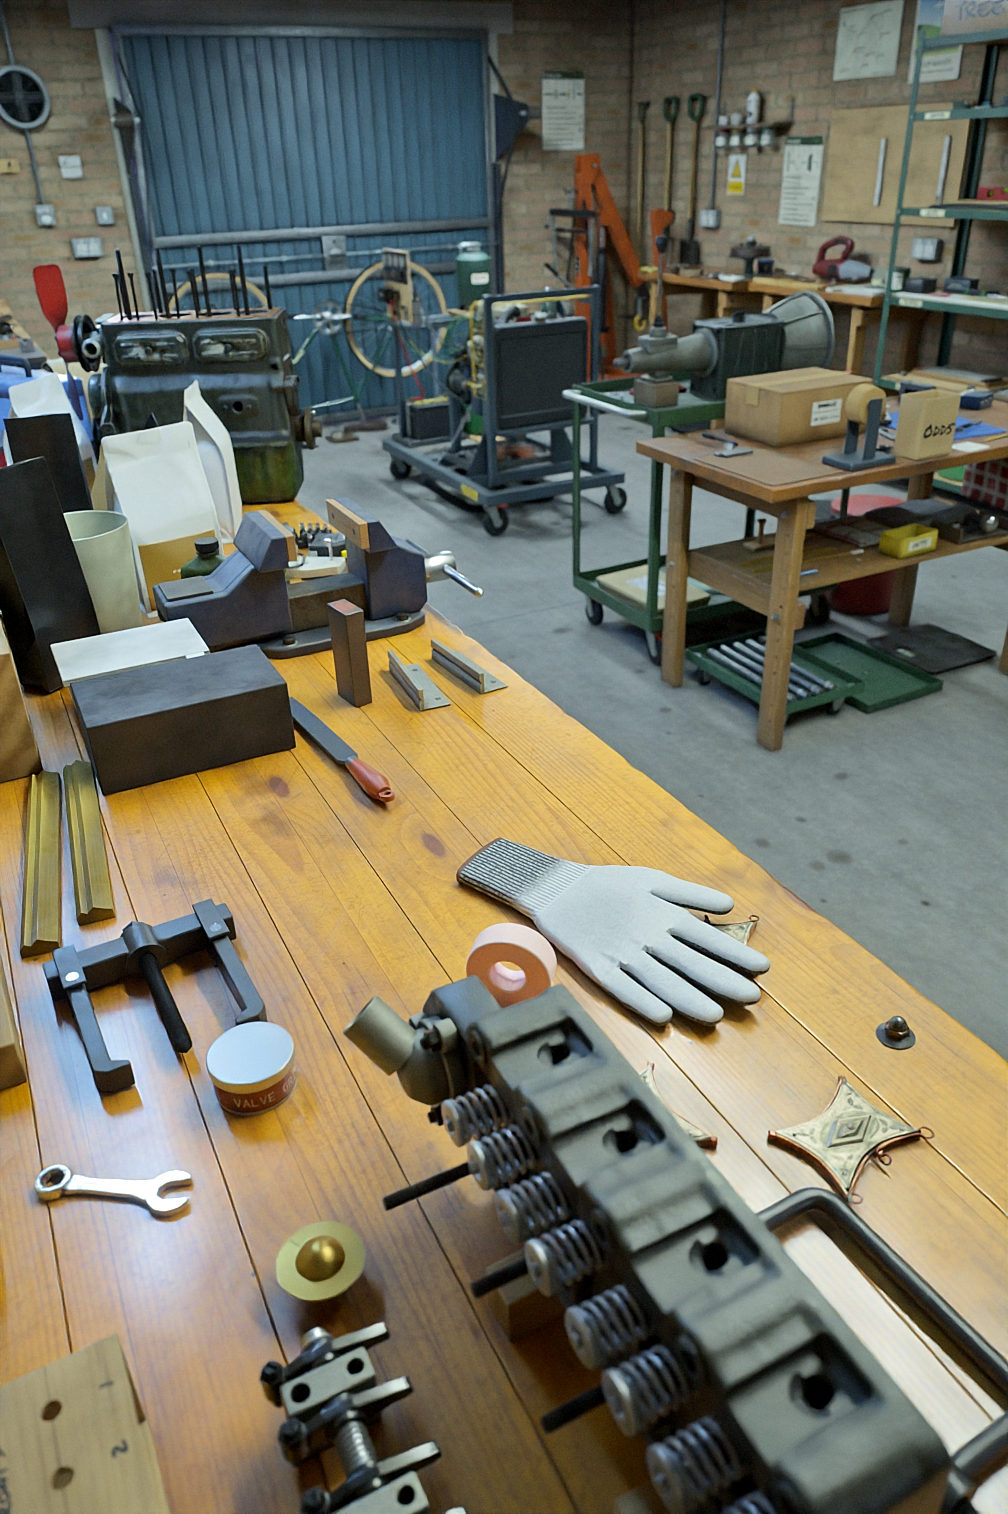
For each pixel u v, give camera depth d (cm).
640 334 744.7
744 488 266.4
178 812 114.5
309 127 612.2
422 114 636.5
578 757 122.3
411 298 498.4
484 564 444.8
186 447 161.4
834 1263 66.2
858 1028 83.7
